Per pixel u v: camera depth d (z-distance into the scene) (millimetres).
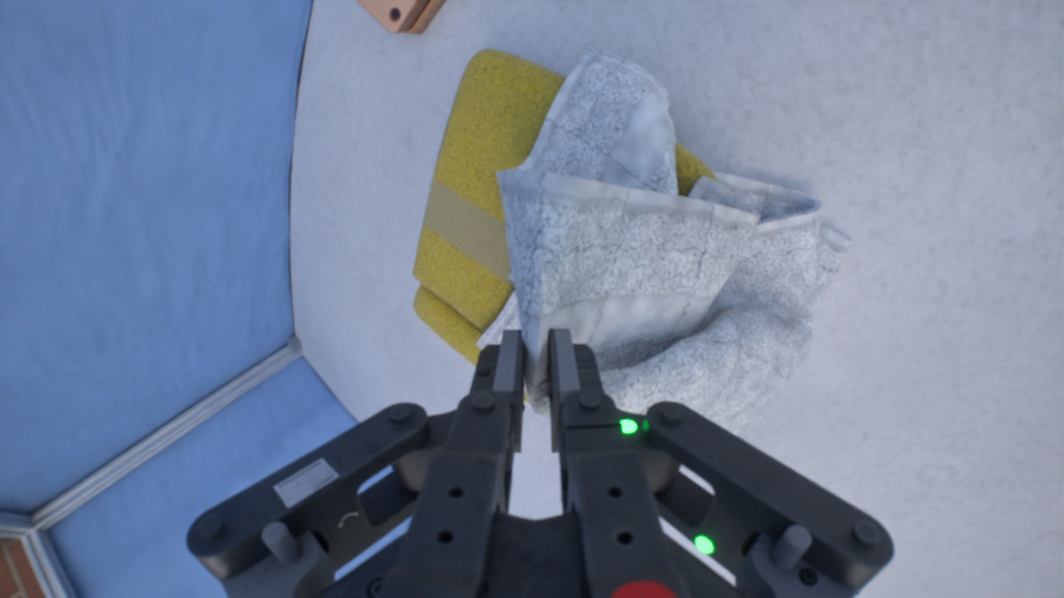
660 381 132
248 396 695
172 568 415
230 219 441
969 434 139
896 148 125
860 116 131
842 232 162
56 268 238
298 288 642
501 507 65
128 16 174
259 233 506
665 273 146
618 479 56
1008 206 96
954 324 132
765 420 241
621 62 155
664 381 132
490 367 109
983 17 75
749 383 160
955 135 103
